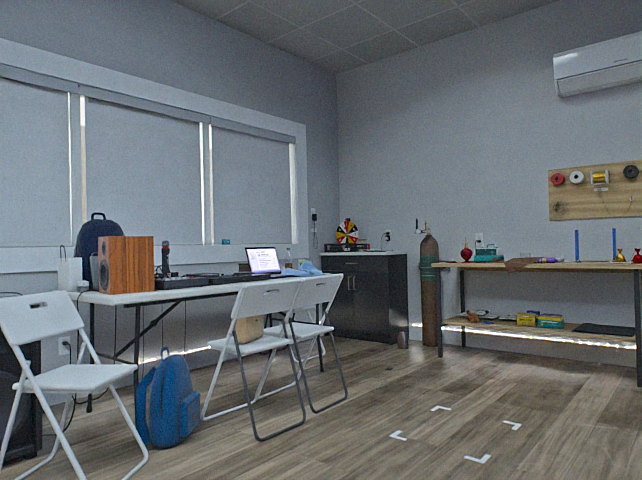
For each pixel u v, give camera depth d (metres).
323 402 2.816
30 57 2.833
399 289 4.529
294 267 4.636
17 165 2.811
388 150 4.817
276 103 4.501
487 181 4.148
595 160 3.601
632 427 2.334
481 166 4.182
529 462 1.988
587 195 3.623
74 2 3.061
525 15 3.932
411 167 4.643
